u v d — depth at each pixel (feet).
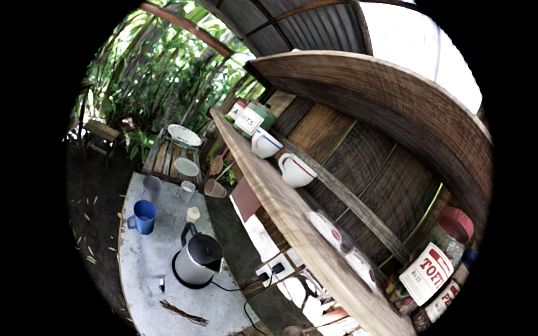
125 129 3.443
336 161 1.161
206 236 1.126
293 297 3.906
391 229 0.707
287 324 2.467
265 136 0.939
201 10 1.983
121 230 0.659
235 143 0.879
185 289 0.836
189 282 0.876
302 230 0.472
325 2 0.741
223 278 1.348
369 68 0.467
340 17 0.982
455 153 0.234
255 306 2.785
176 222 1.549
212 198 6.359
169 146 2.666
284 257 1.327
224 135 1.007
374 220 0.793
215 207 5.988
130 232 0.774
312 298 4.244
